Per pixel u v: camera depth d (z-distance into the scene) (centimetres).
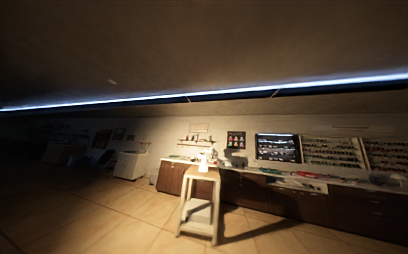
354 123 150.3
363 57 63.0
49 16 52.6
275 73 81.7
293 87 93.1
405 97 102.1
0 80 125.8
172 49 66.6
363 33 50.5
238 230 101.0
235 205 141.7
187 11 46.7
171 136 234.2
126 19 51.5
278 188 128.5
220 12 46.2
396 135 135.1
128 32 57.8
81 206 119.4
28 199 125.1
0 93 172.0
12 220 94.6
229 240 89.8
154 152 235.1
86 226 93.8
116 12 48.9
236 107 160.9
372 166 132.6
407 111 133.1
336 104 127.3
